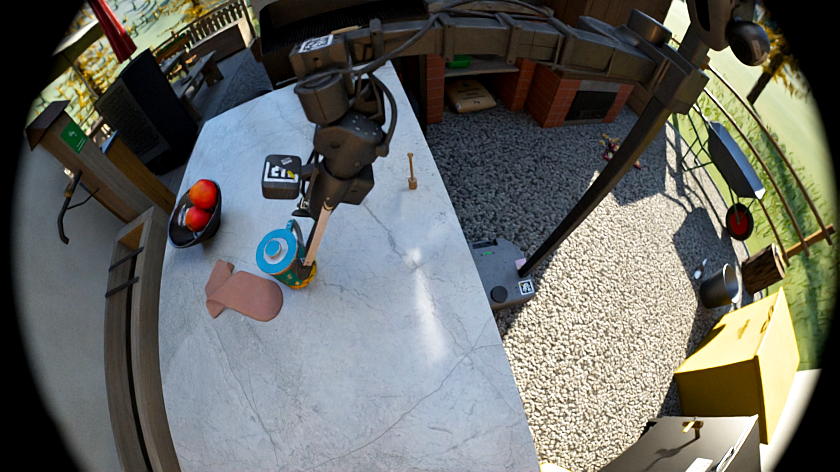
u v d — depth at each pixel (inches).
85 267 18.96
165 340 16.41
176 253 20.56
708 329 40.40
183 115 63.69
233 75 97.56
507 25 8.59
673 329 42.18
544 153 64.19
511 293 41.89
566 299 47.27
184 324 17.33
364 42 8.63
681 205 57.73
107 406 14.28
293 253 15.99
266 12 33.35
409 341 17.48
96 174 17.42
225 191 23.81
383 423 14.96
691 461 13.58
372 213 21.99
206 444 12.60
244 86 88.82
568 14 38.82
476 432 14.58
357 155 10.09
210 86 96.47
